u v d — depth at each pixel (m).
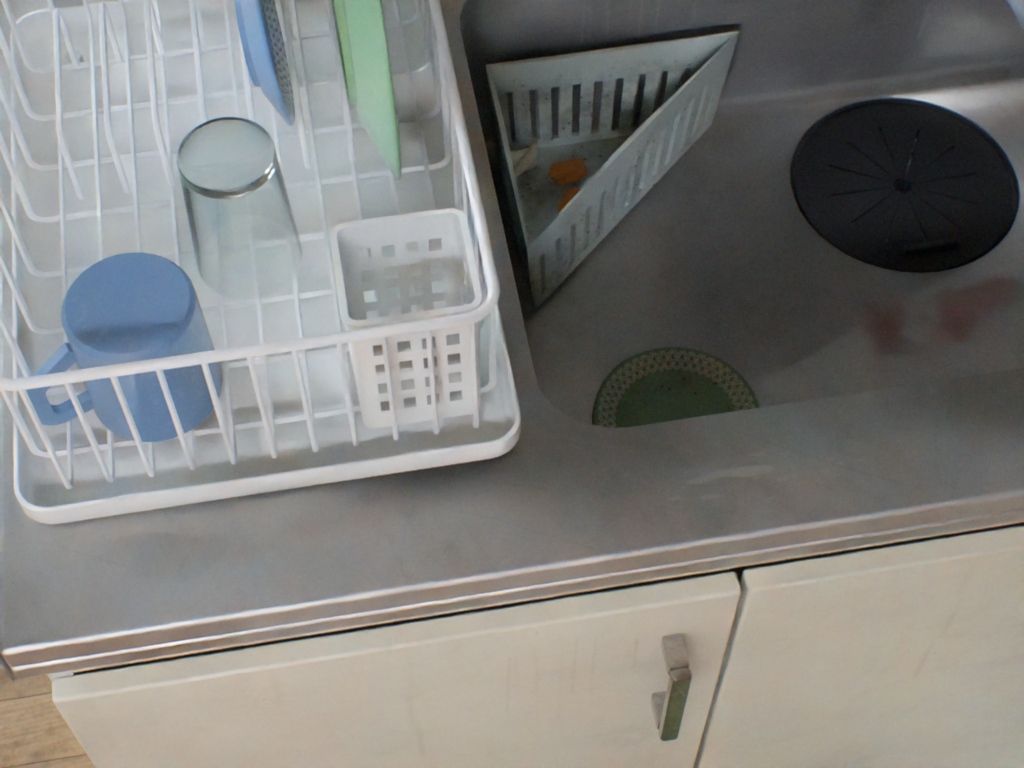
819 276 1.285
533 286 1.227
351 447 0.996
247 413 1.010
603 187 1.229
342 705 1.122
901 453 0.991
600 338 1.256
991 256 1.293
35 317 1.052
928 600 1.137
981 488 0.977
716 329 1.259
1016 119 1.370
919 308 1.266
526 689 1.153
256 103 1.150
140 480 0.985
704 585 1.076
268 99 1.067
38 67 1.151
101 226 1.071
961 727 1.390
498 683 1.135
